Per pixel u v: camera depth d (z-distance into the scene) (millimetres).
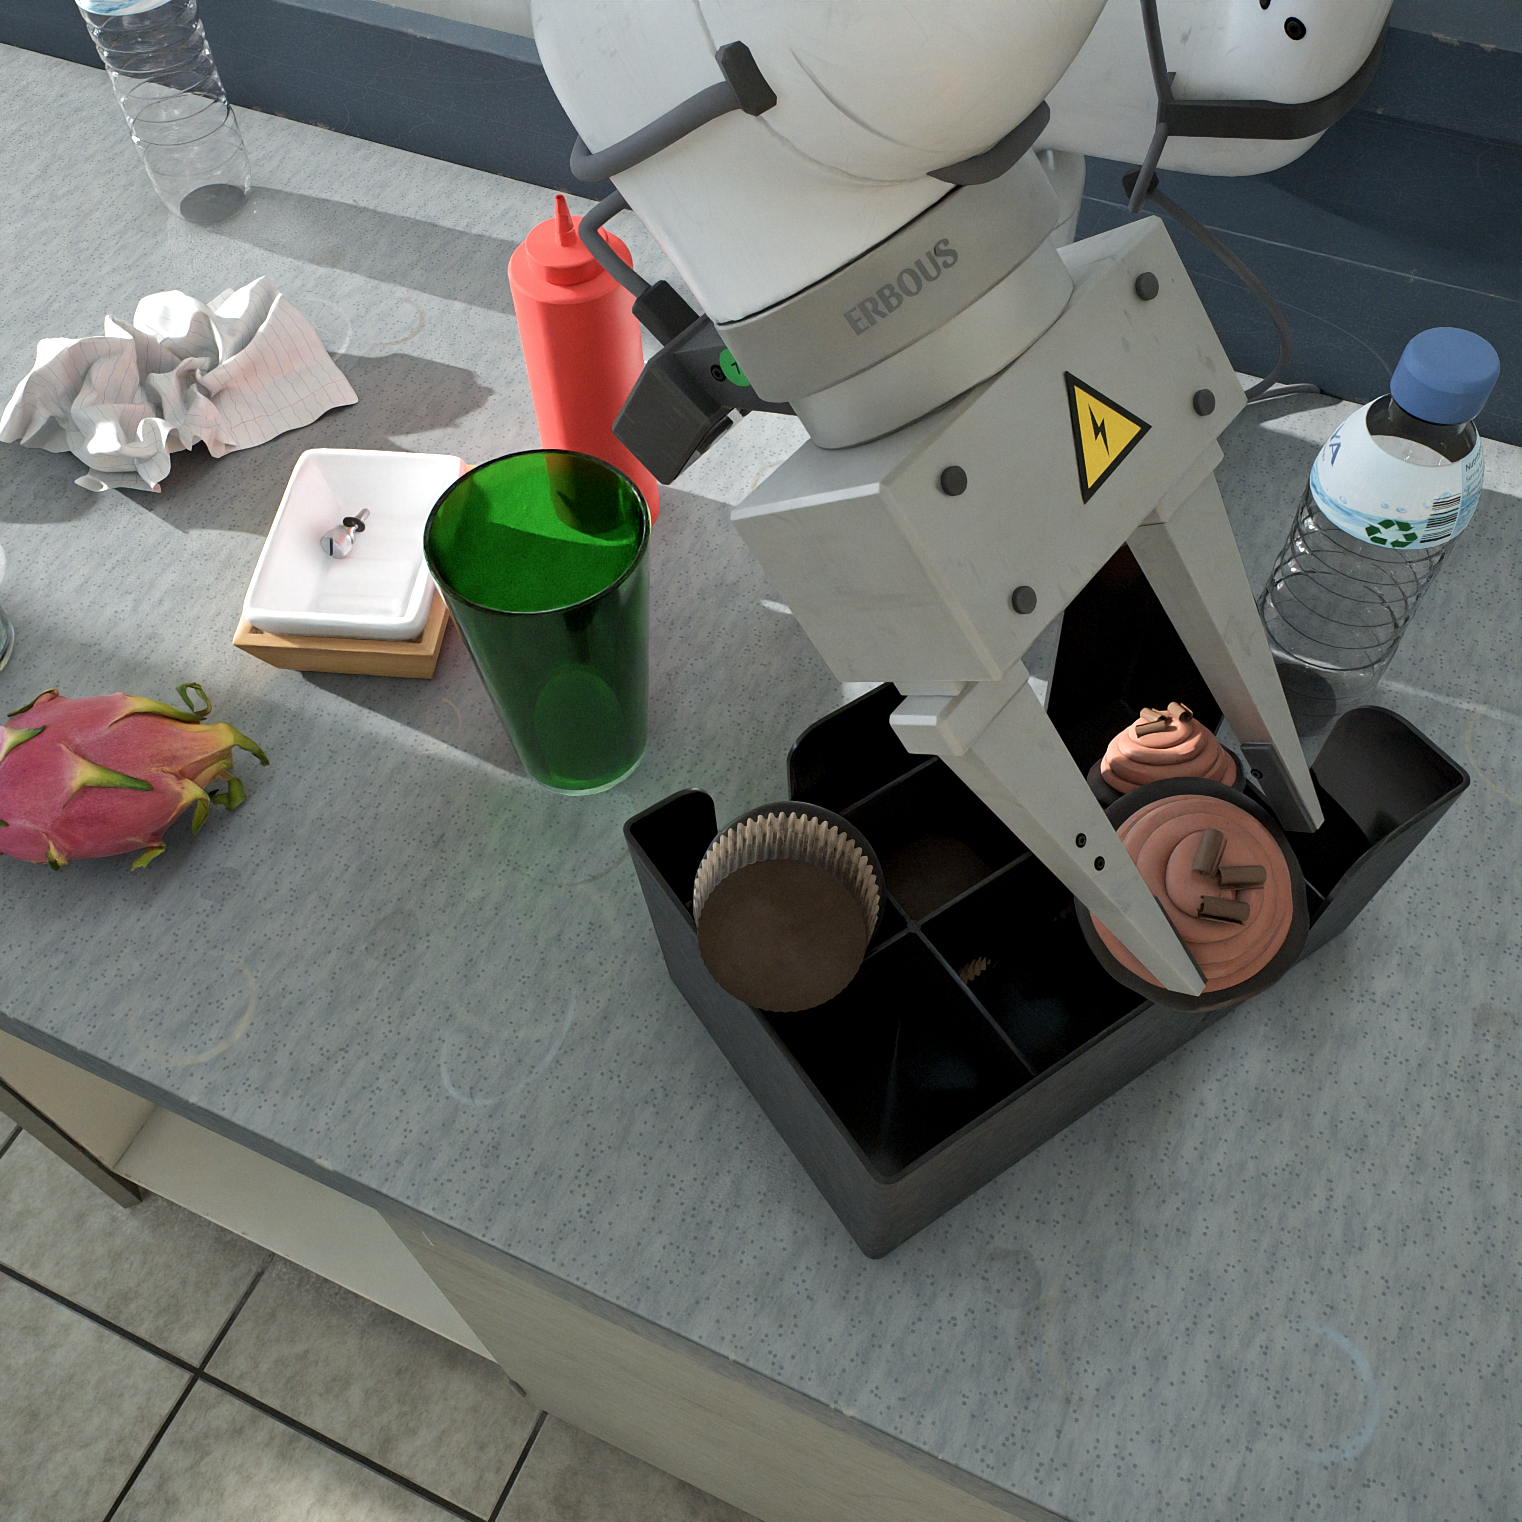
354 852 662
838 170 268
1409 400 531
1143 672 672
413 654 680
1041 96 256
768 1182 573
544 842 663
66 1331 1427
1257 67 520
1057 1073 477
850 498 298
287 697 712
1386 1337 536
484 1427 1369
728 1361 541
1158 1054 580
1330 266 755
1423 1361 531
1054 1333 540
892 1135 580
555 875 653
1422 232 721
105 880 657
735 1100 593
